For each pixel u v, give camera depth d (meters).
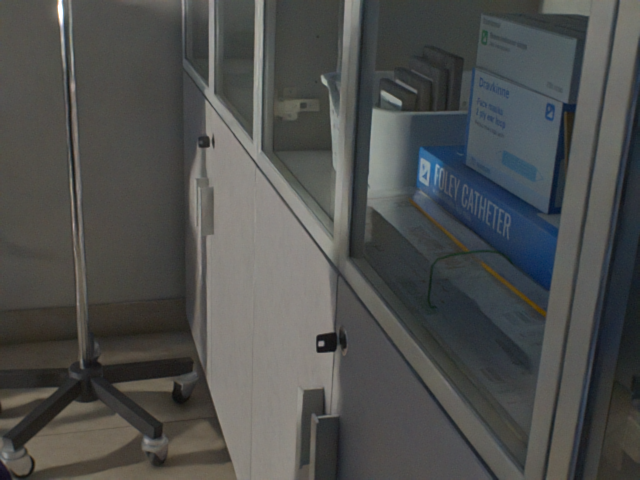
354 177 0.862
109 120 2.089
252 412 1.443
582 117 0.465
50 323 2.218
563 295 0.493
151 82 2.085
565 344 0.498
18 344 2.213
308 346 1.059
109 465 1.751
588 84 0.458
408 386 0.739
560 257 0.494
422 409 0.711
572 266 0.483
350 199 0.872
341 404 0.936
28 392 1.998
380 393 0.810
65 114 1.643
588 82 0.458
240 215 1.448
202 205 1.716
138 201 2.176
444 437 0.670
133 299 2.262
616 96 0.435
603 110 0.447
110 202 2.158
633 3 0.418
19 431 1.663
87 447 1.805
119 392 1.785
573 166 0.476
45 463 1.748
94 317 2.243
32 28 1.974
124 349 2.211
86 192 2.134
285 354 1.183
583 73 0.462
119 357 2.171
